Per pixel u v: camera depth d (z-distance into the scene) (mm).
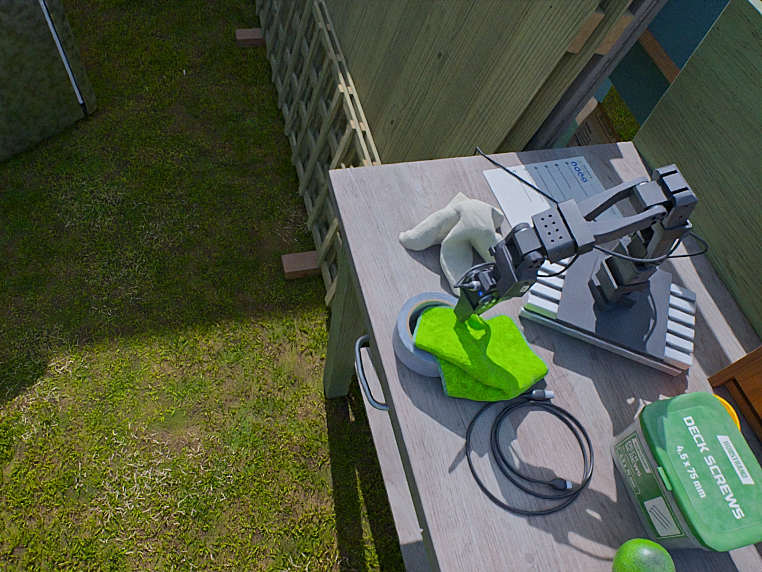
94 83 2148
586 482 705
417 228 852
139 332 1665
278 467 1513
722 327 866
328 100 1774
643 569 596
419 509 692
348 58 1671
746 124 829
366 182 927
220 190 1975
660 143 996
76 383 1564
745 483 630
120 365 1600
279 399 1614
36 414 1508
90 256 1776
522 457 720
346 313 1195
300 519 1447
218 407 1580
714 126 883
